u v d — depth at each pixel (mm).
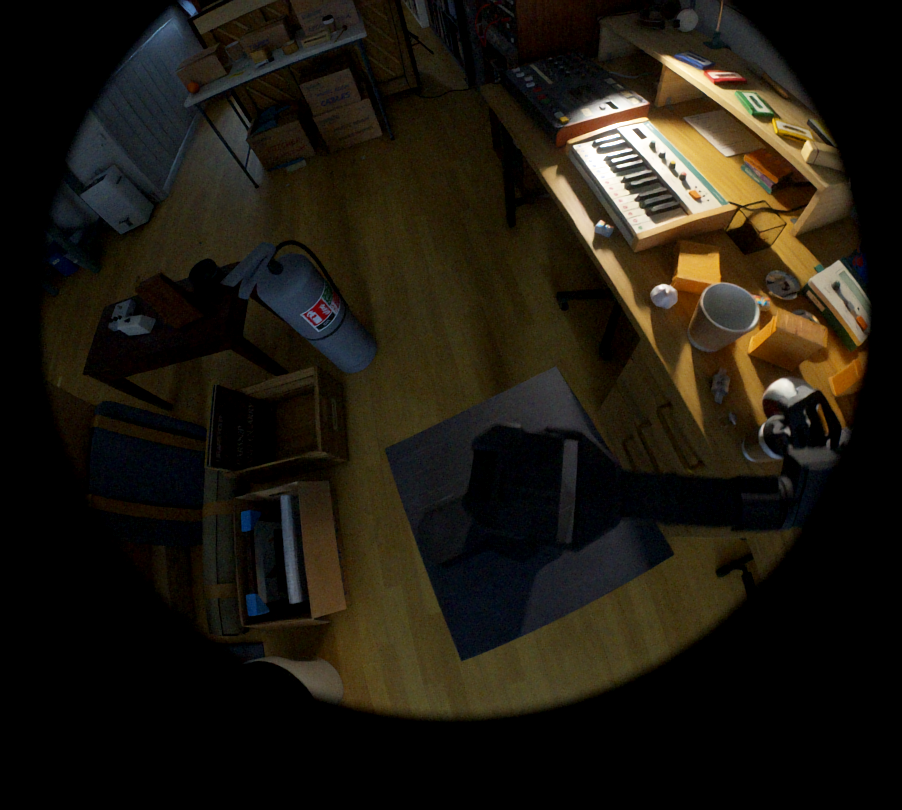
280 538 1197
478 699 915
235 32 2189
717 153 921
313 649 1060
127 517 1046
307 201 2343
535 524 290
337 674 996
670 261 770
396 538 1226
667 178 816
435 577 642
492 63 1532
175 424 1405
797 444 324
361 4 2241
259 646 1068
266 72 1936
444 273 1813
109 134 2229
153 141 2759
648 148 881
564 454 719
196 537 1260
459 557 646
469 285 1746
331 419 1362
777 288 675
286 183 2509
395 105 2814
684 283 708
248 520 1068
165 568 1139
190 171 2955
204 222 2470
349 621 1101
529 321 1585
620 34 1075
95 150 2271
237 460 1254
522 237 1845
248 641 1088
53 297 2482
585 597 581
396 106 2802
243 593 977
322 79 2182
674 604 964
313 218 2235
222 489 1289
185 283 1411
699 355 652
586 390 1383
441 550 620
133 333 1296
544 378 810
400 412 1472
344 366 1552
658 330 694
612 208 840
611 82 1079
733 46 939
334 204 2270
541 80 1135
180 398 1704
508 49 1376
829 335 612
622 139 935
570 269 1690
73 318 2251
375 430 1451
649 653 898
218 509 1238
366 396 1537
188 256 2298
